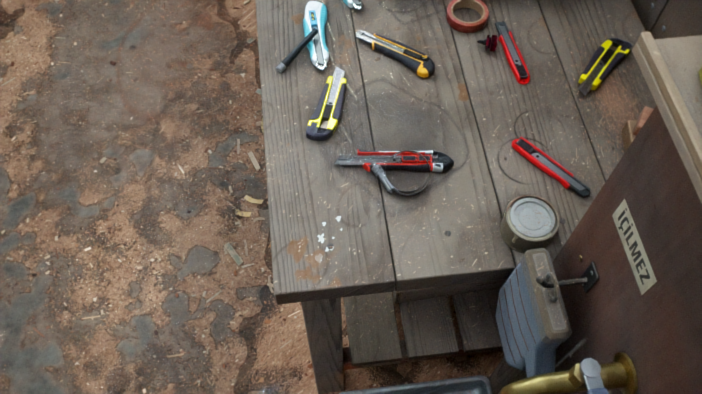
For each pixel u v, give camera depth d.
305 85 1.169
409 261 0.992
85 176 2.033
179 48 2.309
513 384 0.758
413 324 1.541
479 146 1.101
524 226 0.976
